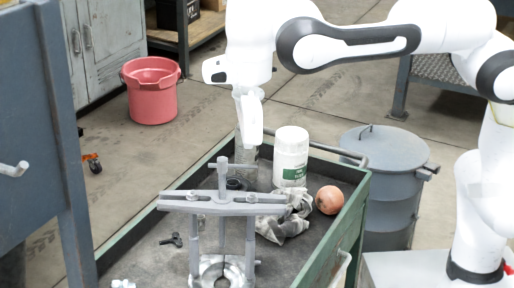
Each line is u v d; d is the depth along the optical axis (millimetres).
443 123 3763
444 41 1162
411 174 2476
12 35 877
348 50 1086
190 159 3349
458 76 3617
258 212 1258
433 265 1710
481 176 1405
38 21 909
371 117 3805
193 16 4461
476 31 1162
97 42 3562
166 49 4187
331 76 4294
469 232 1463
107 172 3224
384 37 1093
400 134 2646
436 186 3194
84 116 3722
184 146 3461
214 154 1777
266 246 1530
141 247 1515
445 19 1144
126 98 3934
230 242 1539
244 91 1228
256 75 1167
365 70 4392
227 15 1134
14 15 871
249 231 1309
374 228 2596
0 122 899
